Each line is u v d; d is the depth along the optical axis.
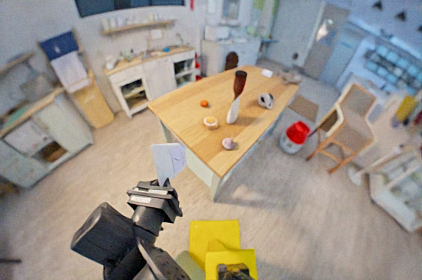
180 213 0.212
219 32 2.014
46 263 0.441
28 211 0.665
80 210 0.881
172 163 0.298
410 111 0.525
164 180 0.262
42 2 0.429
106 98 1.639
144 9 1.263
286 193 1.182
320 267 0.660
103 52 1.251
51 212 0.768
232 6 2.161
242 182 1.269
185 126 0.686
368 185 1.155
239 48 2.525
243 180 1.285
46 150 1.121
